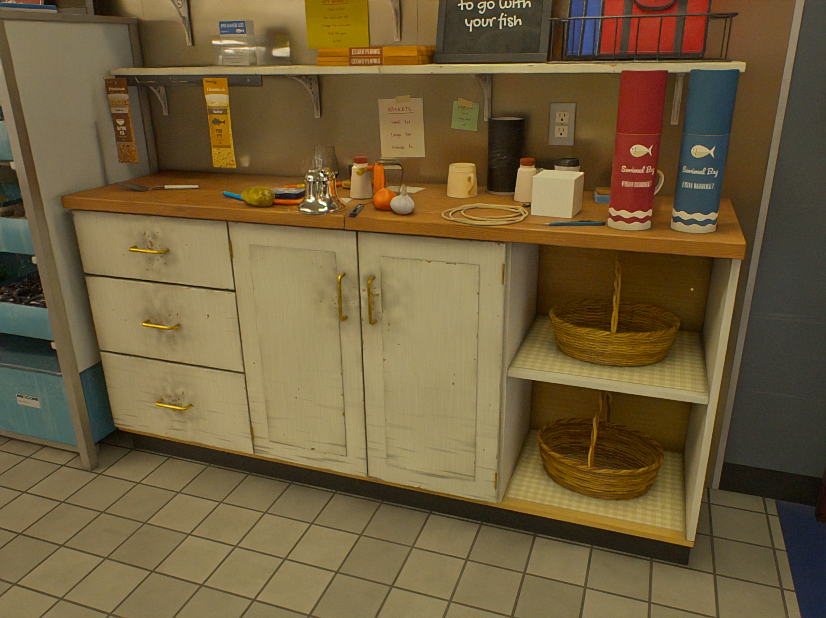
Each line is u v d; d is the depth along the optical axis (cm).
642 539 180.1
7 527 197.1
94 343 219.4
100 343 214.1
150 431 220.3
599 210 167.5
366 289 174.4
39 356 228.9
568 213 160.0
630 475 179.6
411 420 183.4
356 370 184.2
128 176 225.5
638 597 168.2
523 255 175.8
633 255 191.6
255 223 179.0
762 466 201.6
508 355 171.1
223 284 189.5
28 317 213.2
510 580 174.3
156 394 213.5
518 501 185.8
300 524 196.3
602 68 158.6
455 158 200.8
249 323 191.1
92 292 207.7
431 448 184.3
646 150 142.4
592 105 182.9
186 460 228.1
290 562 181.7
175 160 234.7
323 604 167.7
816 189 171.9
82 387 220.7
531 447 210.9
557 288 202.5
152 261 195.3
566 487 189.8
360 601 168.4
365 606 166.9
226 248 184.9
